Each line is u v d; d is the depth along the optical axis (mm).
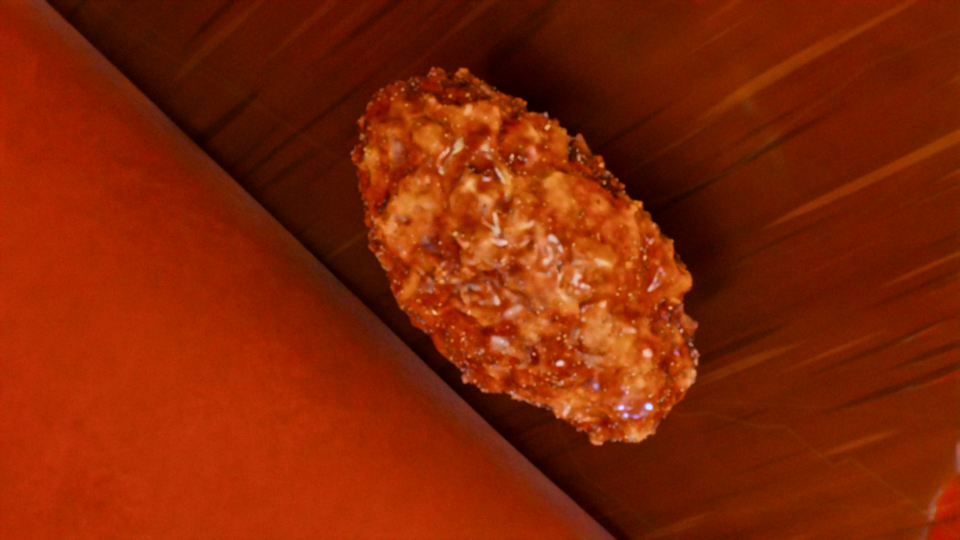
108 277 123
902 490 116
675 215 111
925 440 112
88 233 123
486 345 105
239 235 129
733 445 122
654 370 107
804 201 104
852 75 97
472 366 107
